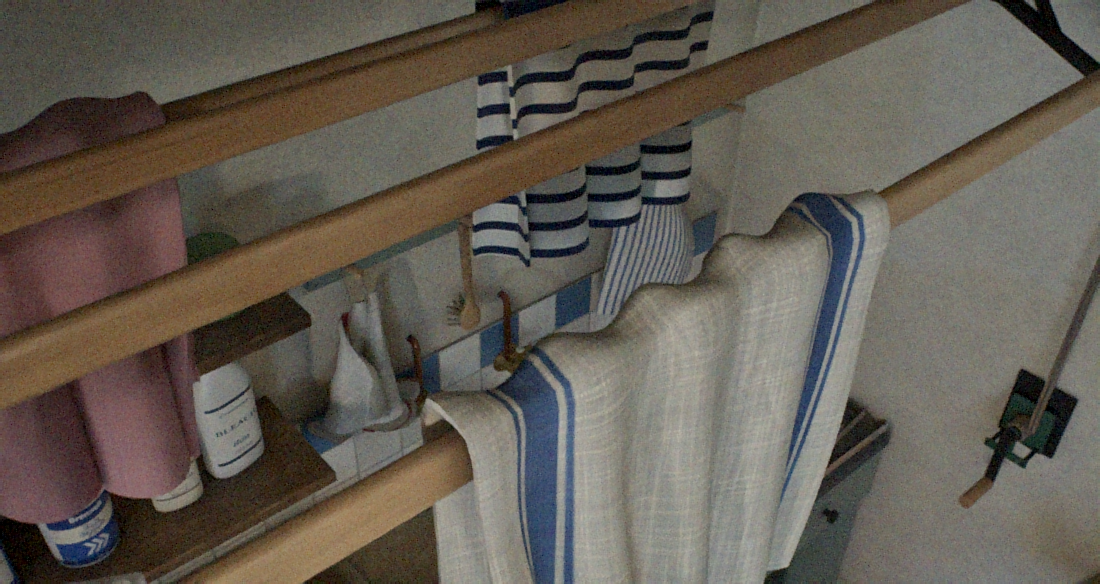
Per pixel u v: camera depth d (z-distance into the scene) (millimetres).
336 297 1772
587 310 2277
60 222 681
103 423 764
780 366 603
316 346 1796
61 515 761
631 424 538
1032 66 1779
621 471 531
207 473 1619
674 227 2158
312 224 511
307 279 520
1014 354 2034
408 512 460
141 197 719
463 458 468
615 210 1034
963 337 2112
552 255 1008
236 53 1429
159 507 1545
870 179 2138
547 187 972
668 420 558
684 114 665
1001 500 2201
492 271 2014
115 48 1314
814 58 736
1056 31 877
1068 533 2100
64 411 741
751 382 601
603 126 617
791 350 600
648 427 555
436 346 2010
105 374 741
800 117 2217
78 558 1456
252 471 1624
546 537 537
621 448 523
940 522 2362
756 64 692
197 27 1373
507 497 477
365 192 1703
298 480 1612
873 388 2361
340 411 1808
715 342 539
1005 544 2239
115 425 763
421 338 1969
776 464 651
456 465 467
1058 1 1703
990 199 1942
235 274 489
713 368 550
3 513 766
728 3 2106
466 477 477
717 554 687
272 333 1406
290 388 1802
